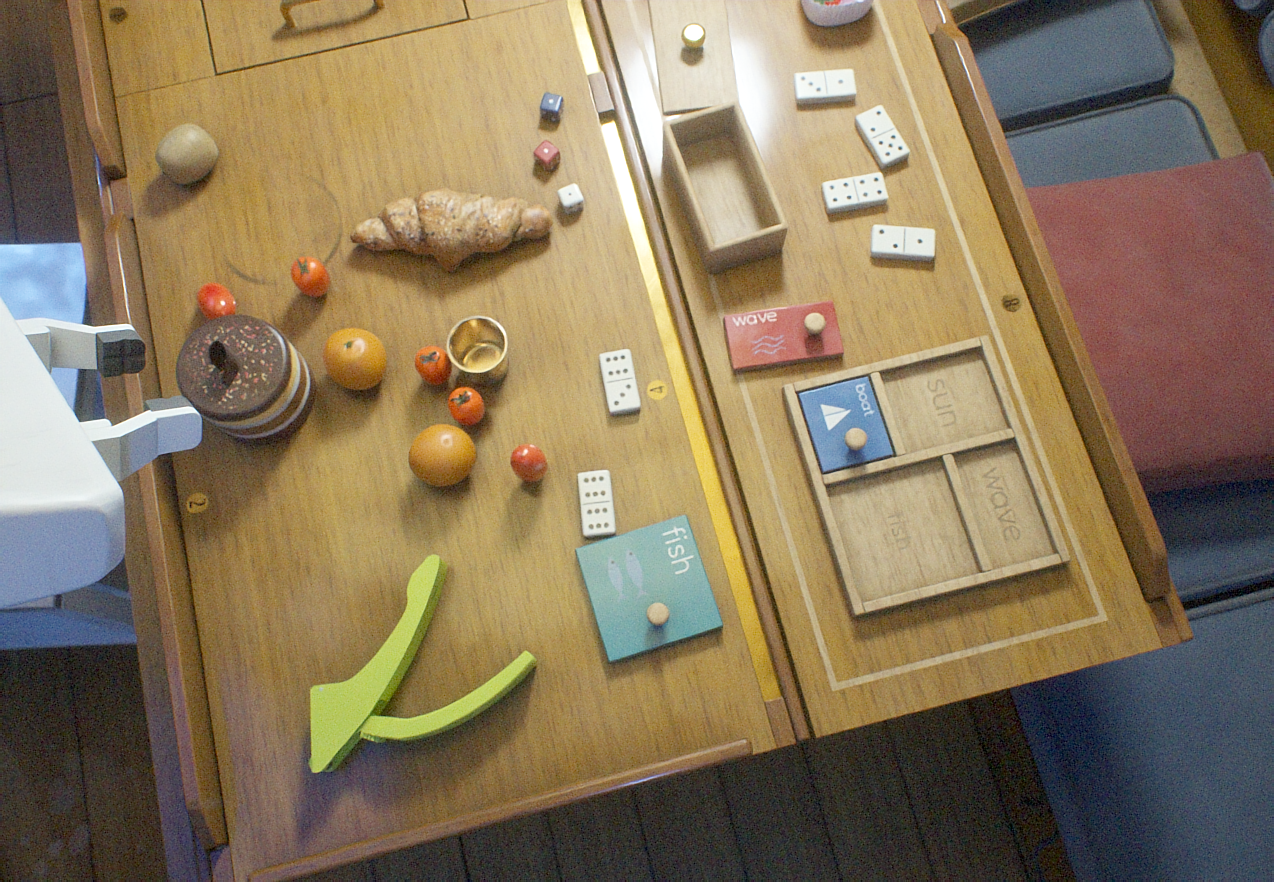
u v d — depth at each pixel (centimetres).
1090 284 115.9
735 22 104.6
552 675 88.7
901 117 101.9
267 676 89.0
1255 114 140.4
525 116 102.2
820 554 91.1
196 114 102.5
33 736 158.0
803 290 97.4
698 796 154.8
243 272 98.3
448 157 101.1
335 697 85.1
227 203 100.1
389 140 101.7
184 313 97.3
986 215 99.2
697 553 90.1
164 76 103.6
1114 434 89.8
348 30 104.7
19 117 184.2
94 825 154.7
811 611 89.9
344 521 92.3
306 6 105.5
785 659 88.9
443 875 152.5
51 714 158.7
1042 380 95.0
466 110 102.4
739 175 99.8
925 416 93.6
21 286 119.2
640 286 97.6
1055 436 93.7
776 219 94.9
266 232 99.3
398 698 88.4
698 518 92.0
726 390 95.0
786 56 103.6
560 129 101.8
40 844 154.2
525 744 87.4
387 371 95.7
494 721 87.9
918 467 92.4
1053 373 95.2
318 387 95.4
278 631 89.9
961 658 88.9
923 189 99.9
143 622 92.6
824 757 156.0
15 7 189.7
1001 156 96.5
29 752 157.4
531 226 96.5
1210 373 112.9
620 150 102.5
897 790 154.8
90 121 98.2
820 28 104.4
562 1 105.4
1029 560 90.3
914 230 97.5
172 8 105.5
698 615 88.8
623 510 92.3
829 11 101.3
